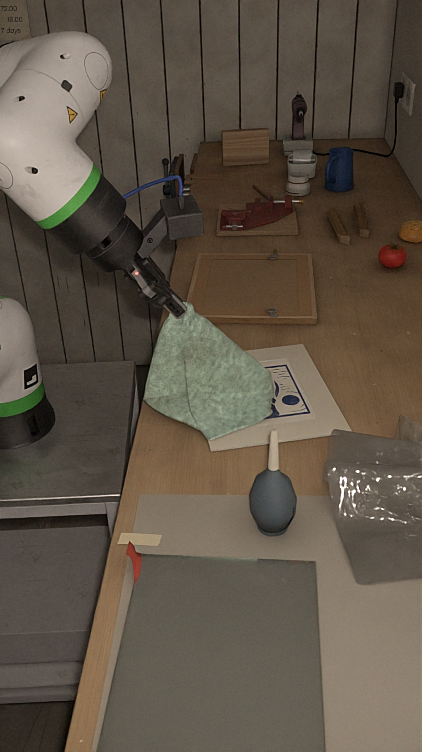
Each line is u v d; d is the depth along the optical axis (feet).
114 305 9.149
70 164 2.763
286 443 3.388
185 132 7.927
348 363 3.965
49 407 4.437
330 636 2.477
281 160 7.250
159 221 3.053
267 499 2.759
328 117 7.762
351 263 5.082
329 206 6.076
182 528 2.940
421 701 2.263
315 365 3.960
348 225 5.695
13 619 4.908
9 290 9.110
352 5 7.166
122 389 4.759
